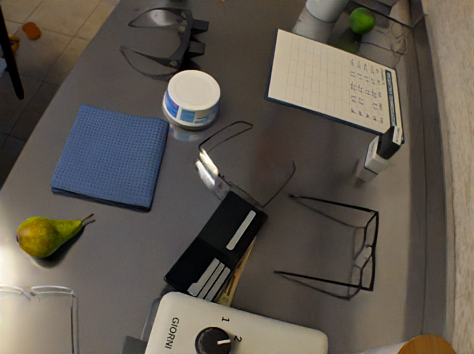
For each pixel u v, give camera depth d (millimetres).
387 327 593
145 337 439
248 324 413
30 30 1772
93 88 667
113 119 634
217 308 416
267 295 575
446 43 845
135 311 520
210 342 376
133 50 696
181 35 773
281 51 811
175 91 645
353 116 774
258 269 590
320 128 744
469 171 649
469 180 642
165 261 563
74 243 541
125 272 542
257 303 566
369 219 677
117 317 511
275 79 769
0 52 1716
